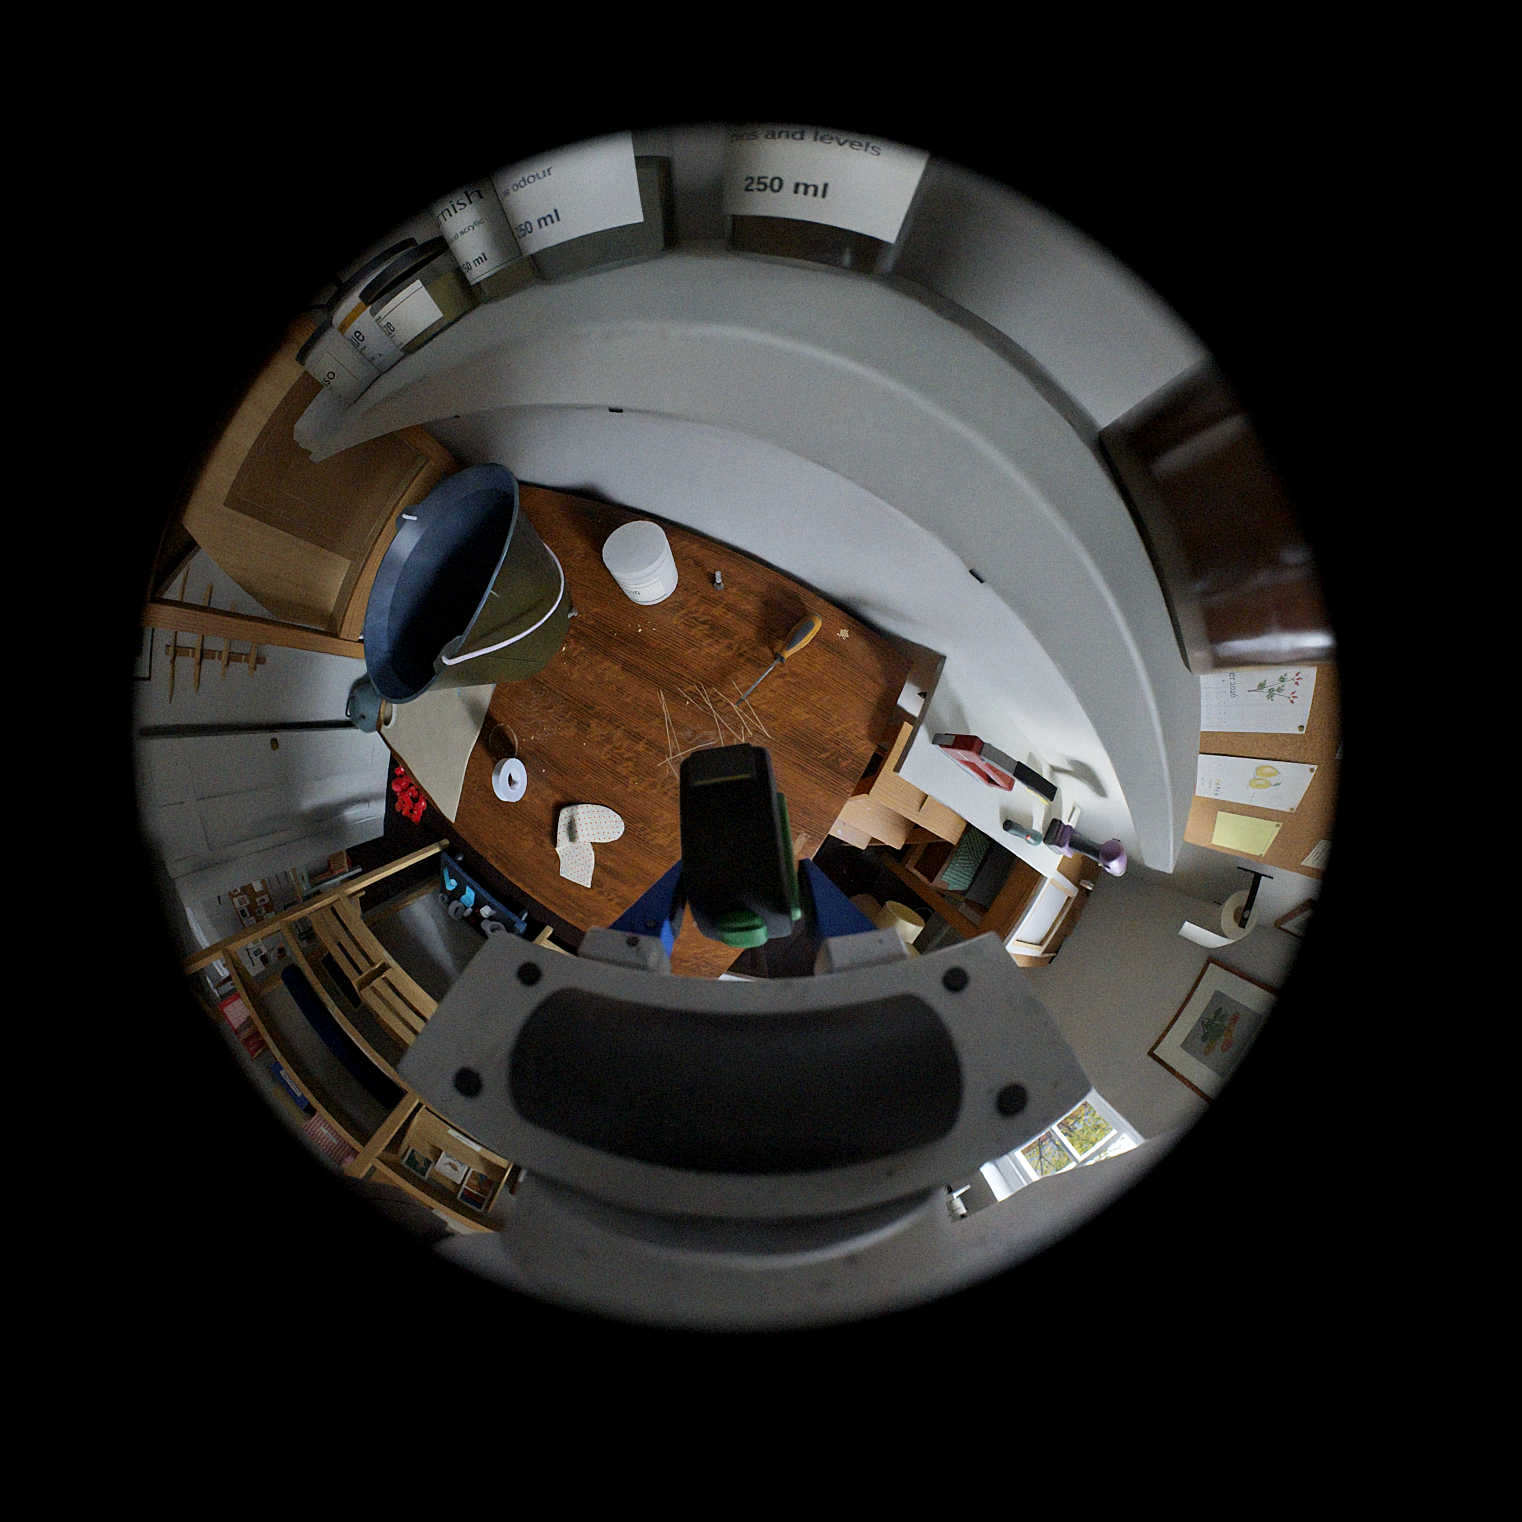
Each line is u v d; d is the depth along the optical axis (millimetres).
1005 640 273
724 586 430
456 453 316
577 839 409
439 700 414
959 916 717
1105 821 361
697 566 428
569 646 425
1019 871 596
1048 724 329
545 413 213
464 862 1285
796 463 226
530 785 428
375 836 1151
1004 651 291
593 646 426
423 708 413
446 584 301
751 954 628
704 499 357
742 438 217
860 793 757
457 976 801
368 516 214
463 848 1283
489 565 354
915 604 346
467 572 327
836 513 274
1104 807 332
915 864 1161
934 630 370
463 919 1146
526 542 235
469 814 424
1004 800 417
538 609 307
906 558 278
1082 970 367
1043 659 241
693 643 432
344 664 725
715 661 433
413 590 244
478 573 348
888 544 275
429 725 414
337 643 249
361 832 995
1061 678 235
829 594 461
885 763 702
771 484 275
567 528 417
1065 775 394
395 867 793
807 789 443
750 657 435
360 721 825
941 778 410
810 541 351
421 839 1266
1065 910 495
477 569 340
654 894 85
